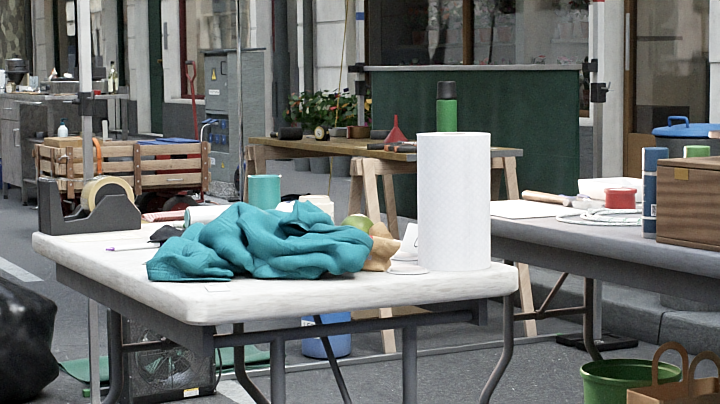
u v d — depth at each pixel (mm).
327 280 2191
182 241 2263
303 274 2192
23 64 12160
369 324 2259
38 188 2864
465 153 2257
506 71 5558
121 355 2922
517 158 5522
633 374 3496
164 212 7903
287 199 6366
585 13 10740
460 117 5901
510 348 3380
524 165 5483
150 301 2191
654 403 3087
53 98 9766
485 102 5717
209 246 2248
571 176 5191
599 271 2816
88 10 4118
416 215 6289
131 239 2745
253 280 2199
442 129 5013
